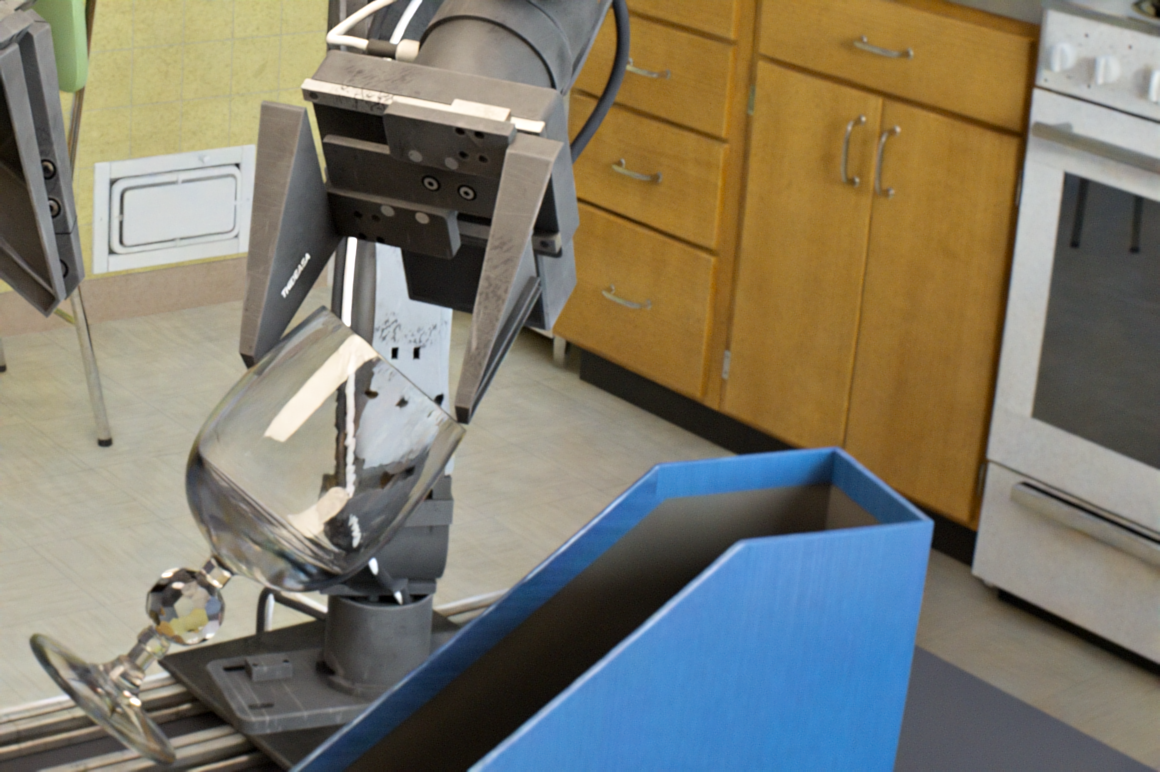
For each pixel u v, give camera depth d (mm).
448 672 913
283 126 901
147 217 4481
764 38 3629
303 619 3265
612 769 850
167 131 4491
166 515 3610
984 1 3206
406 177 905
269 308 901
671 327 3885
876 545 854
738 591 843
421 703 914
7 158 857
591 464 3858
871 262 3469
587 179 4043
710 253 3803
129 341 4395
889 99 3414
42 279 863
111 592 3332
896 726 878
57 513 3602
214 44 4503
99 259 4466
